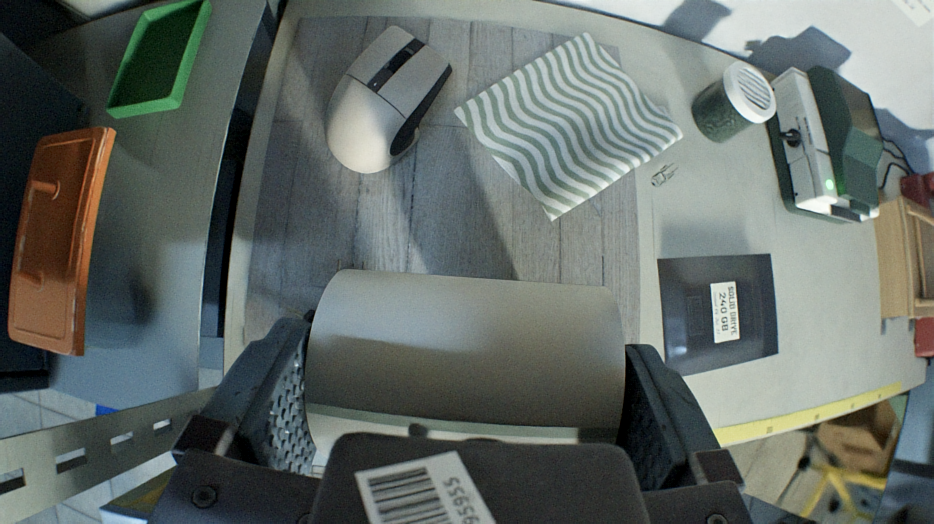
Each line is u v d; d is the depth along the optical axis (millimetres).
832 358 383
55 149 205
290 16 363
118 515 261
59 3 266
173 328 295
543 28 389
